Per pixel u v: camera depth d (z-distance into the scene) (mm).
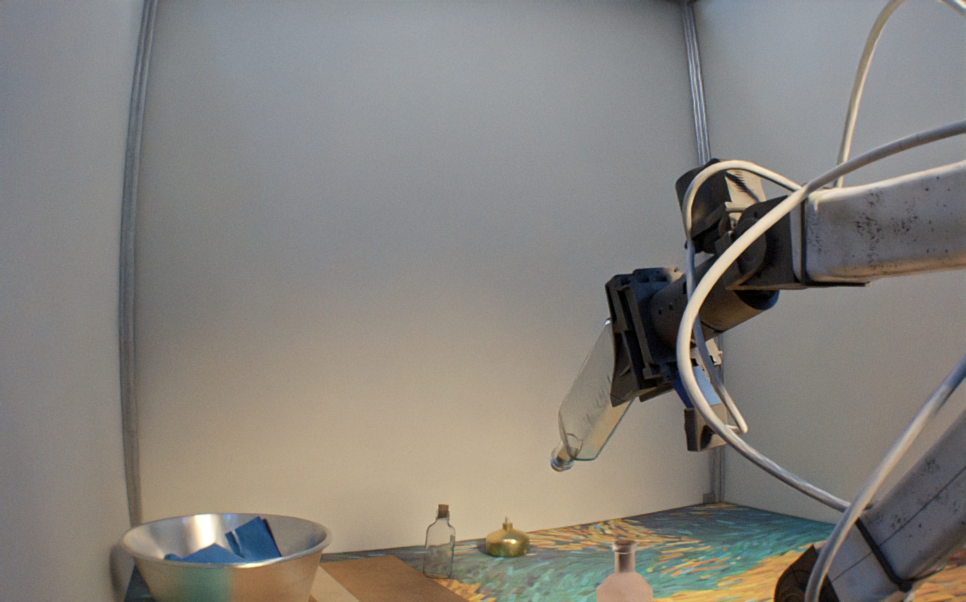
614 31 1341
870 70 987
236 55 1069
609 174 1308
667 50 1387
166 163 1020
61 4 448
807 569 412
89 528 610
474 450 1173
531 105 1259
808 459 1132
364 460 1105
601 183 1300
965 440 313
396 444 1126
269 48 1090
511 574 957
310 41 1117
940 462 328
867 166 1011
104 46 678
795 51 1141
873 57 978
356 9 1150
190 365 1016
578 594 857
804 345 1151
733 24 1289
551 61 1282
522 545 1050
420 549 1099
